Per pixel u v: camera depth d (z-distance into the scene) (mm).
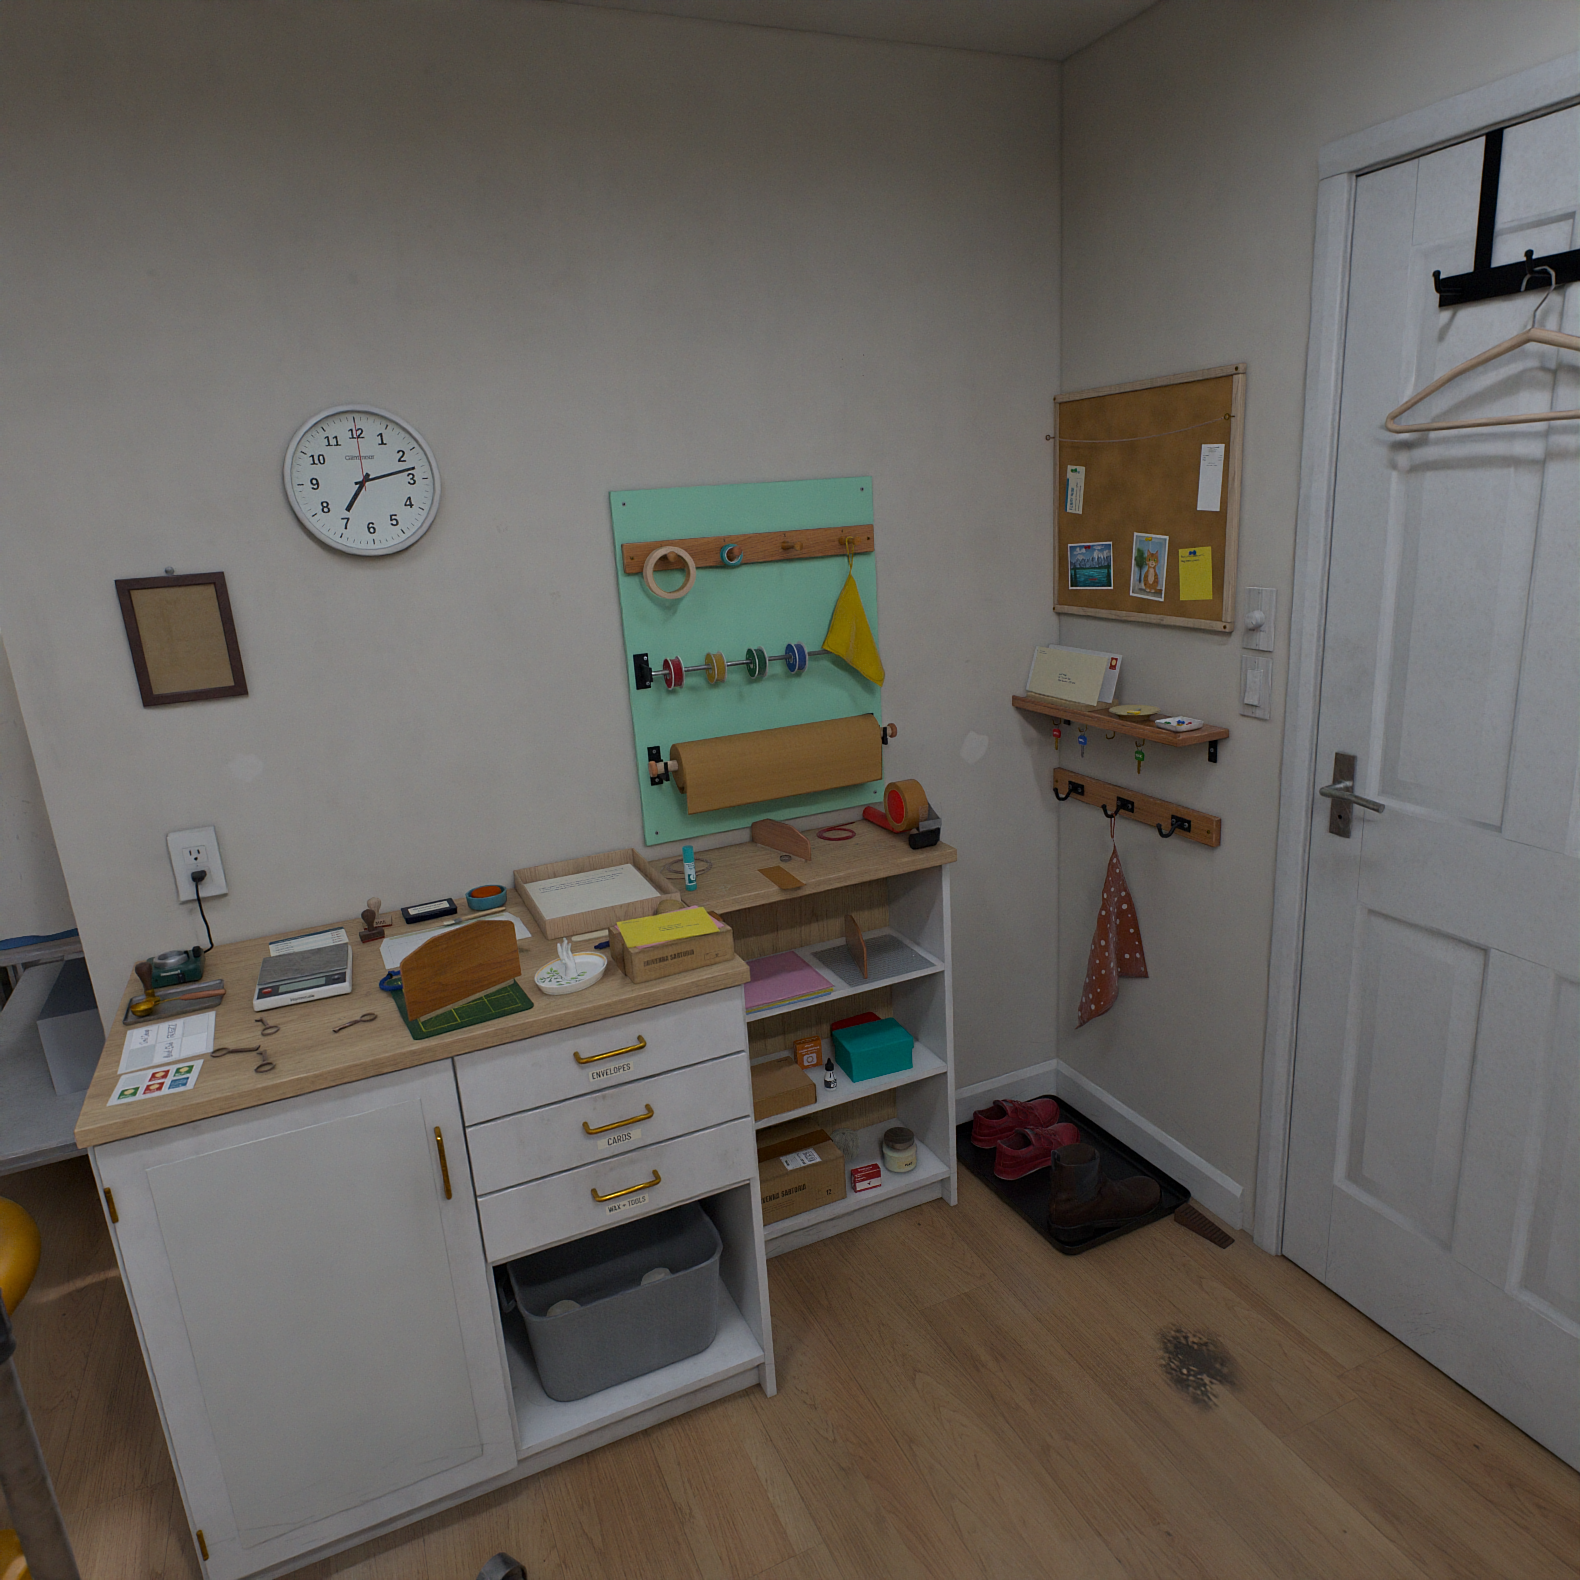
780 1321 2133
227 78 1666
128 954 1878
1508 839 1641
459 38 1781
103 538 1730
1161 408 2117
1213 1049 2300
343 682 1924
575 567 2048
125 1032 1614
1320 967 2006
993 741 2534
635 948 1663
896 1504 1734
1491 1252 1782
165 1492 1840
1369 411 1733
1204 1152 2380
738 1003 1725
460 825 2065
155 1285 1448
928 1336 2072
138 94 1626
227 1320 1497
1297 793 1971
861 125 2086
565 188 1896
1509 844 1641
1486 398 1567
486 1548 1704
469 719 2029
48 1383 2095
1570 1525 1631
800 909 2384
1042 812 2641
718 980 1687
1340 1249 2075
